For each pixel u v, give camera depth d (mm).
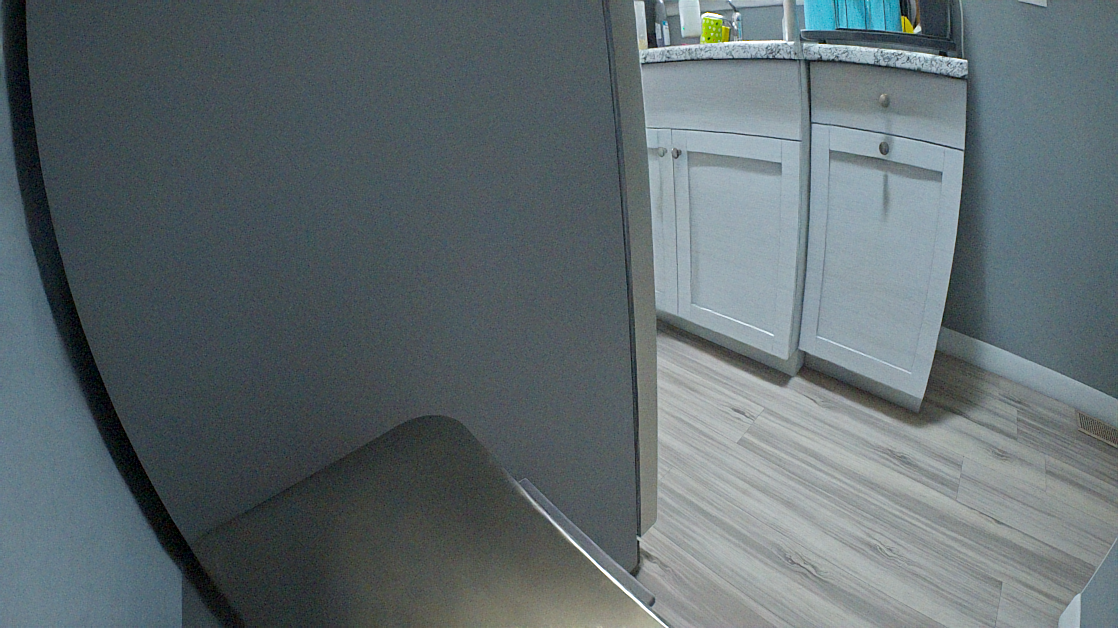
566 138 524
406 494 318
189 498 309
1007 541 605
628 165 602
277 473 374
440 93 410
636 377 722
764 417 1241
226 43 265
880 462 974
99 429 239
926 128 783
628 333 680
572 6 484
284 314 356
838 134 995
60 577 116
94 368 259
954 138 727
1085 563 406
